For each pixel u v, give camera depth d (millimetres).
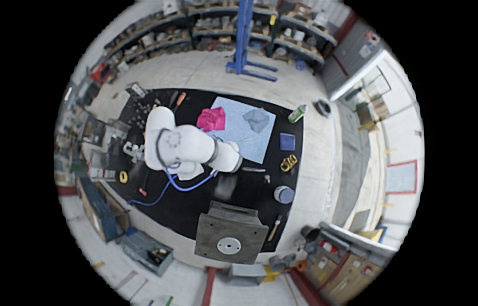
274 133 700
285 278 1018
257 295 639
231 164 310
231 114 701
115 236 639
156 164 187
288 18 751
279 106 743
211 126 637
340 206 1506
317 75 2136
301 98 1857
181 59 1942
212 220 364
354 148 1783
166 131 210
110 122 447
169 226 545
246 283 927
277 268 1076
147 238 1078
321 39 1084
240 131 683
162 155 175
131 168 590
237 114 703
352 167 1683
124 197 536
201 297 469
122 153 544
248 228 366
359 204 1528
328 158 1664
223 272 1172
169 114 227
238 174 641
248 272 995
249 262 330
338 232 913
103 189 1082
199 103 709
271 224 595
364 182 1648
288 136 698
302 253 1301
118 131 521
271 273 1031
